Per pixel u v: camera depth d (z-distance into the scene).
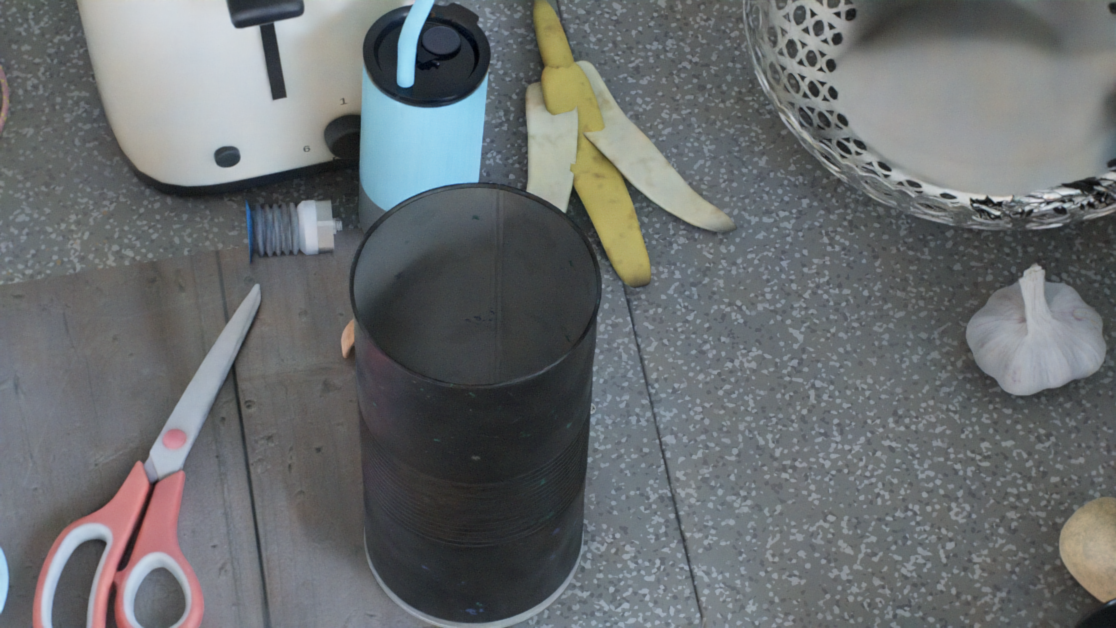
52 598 1.293
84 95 1.466
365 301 1.187
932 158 1.417
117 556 1.298
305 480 1.329
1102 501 1.264
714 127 1.444
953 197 1.415
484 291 1.237
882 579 1.295
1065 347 1.318
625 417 1.348
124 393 1.360
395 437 1.172
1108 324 1.370
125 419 1.351
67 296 1.392
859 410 1.346
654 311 1.381
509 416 1.142
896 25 1.465
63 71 1.476
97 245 1.413
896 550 1.303
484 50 1.310
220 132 1.381
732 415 1.347
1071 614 1.283
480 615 1.272
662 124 1.446
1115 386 1.350
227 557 1.307
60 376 1.366
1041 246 1.397
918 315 1.376
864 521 1.312
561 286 1.206
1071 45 1.456
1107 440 1.333
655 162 1.420
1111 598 1.263
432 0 1.271
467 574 1.241
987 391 1.350
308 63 1.357
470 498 1.190
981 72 1.451
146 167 1.411
